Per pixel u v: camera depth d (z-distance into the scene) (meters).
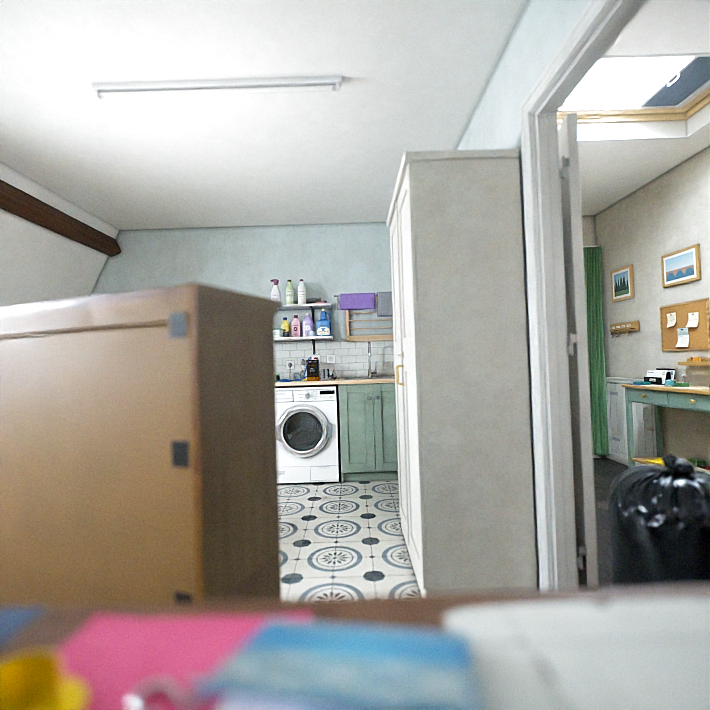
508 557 1.762
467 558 1.762
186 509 0.938
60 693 0.360
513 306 1.787
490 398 1.778
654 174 3.406
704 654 0.403
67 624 0.488
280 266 4.343
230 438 1.023
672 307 3.332
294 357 4.320
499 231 1.795
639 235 3.696
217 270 4.342
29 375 1.156
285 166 3.068
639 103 2.737
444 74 2.132
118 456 1.021
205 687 0.319
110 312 1.037
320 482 3.726
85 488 1.065
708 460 3.048
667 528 1.426
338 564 2.199
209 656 0.425
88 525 1.059
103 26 1.768
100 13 1.703
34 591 1.138
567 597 0.511
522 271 1.791
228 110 2.375
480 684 0.375
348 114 2.450
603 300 4.252
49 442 1.120
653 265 3.537
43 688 0.381
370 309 4.333
